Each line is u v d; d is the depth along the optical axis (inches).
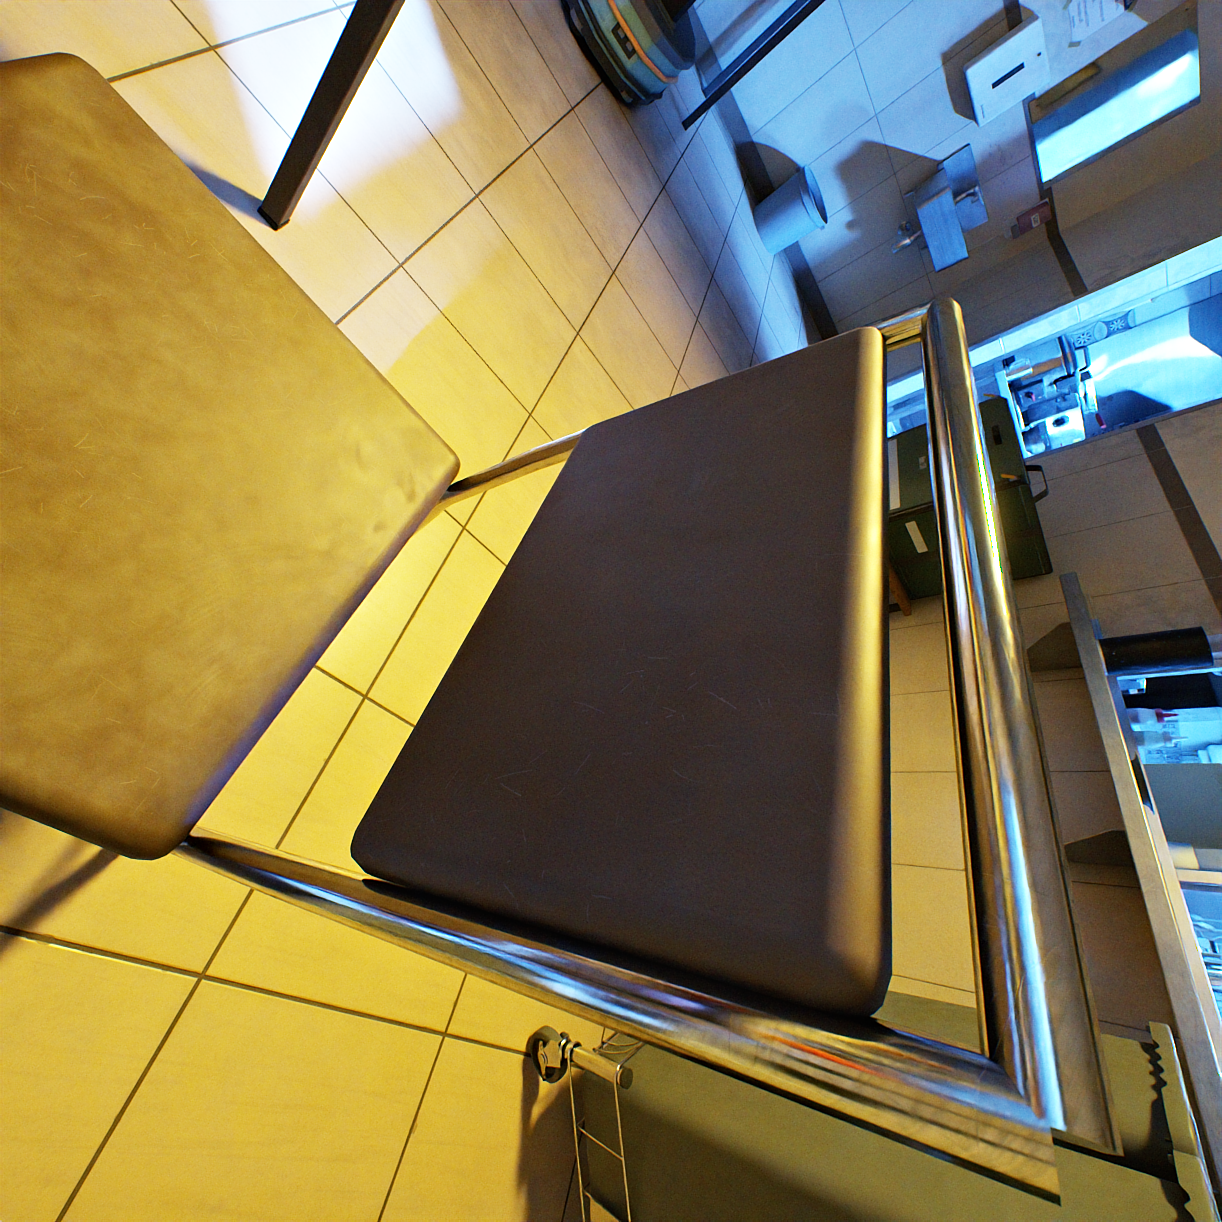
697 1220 29.55
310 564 16.23
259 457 15.75
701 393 14.28
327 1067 29.63
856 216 123.54
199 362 15.07
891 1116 4.39
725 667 7.78
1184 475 71.09
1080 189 109.94
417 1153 32.13
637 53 73.64
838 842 5.57
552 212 62.17
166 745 12.91
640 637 9.12
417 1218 31.44
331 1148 29.04
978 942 4.87
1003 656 6.28
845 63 105.50
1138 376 132.13
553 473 53.32
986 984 4.64
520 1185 36.45
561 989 6.37
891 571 78.61
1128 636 56.46
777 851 5.77
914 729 73.75
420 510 19.56
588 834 7.08
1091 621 59.22
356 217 42.02
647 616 9.39
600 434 15.87
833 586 7.78
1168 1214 21.72
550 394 55.39
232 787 28.93
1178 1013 38.78
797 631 7.57
